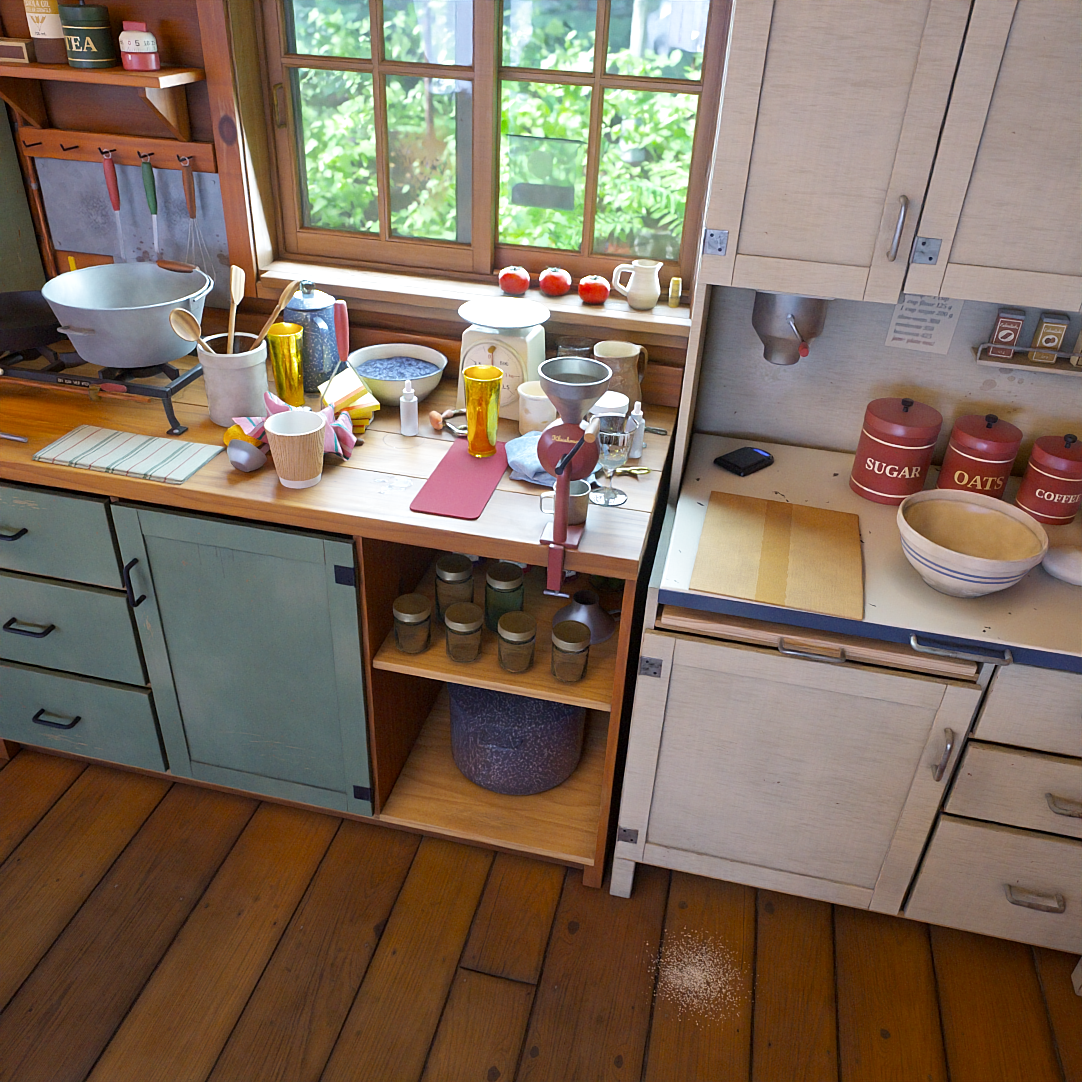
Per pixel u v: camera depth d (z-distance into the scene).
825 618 1.496
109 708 2.043
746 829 1.816
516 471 1.737
